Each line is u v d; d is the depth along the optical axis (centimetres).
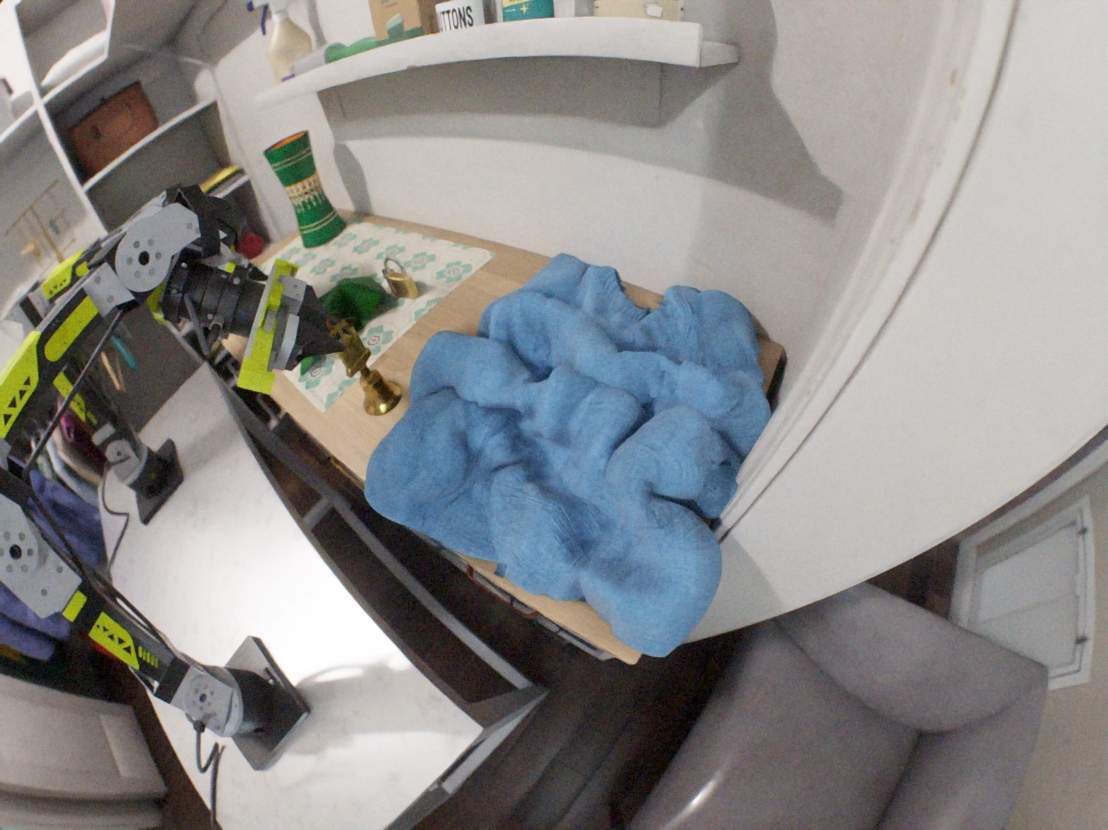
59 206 47.3
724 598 46.6
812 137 29.3
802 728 57.0
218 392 66.6
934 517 17.5
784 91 27.2
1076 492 58.0
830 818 43.6
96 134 41.7
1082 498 54.2
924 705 44.2
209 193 87.1
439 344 40.5
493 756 93.7
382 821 28.7
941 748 41.4
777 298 46.5
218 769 28.4
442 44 27.6
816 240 37.6
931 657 44.1
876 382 15.0
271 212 109.3
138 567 44.5
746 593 41.5
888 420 15.8
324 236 72.8
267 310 31.0
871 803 43.4
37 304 20.9
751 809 48.9
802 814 45.7
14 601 28.2
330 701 37.1
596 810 83.1
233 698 29.2
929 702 43.5
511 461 39.3
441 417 37.3
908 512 18.7
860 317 14.2
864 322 14.0
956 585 105.6
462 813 82.2
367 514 139.6
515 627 117.1
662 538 30.4
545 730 98.6
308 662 39.7
